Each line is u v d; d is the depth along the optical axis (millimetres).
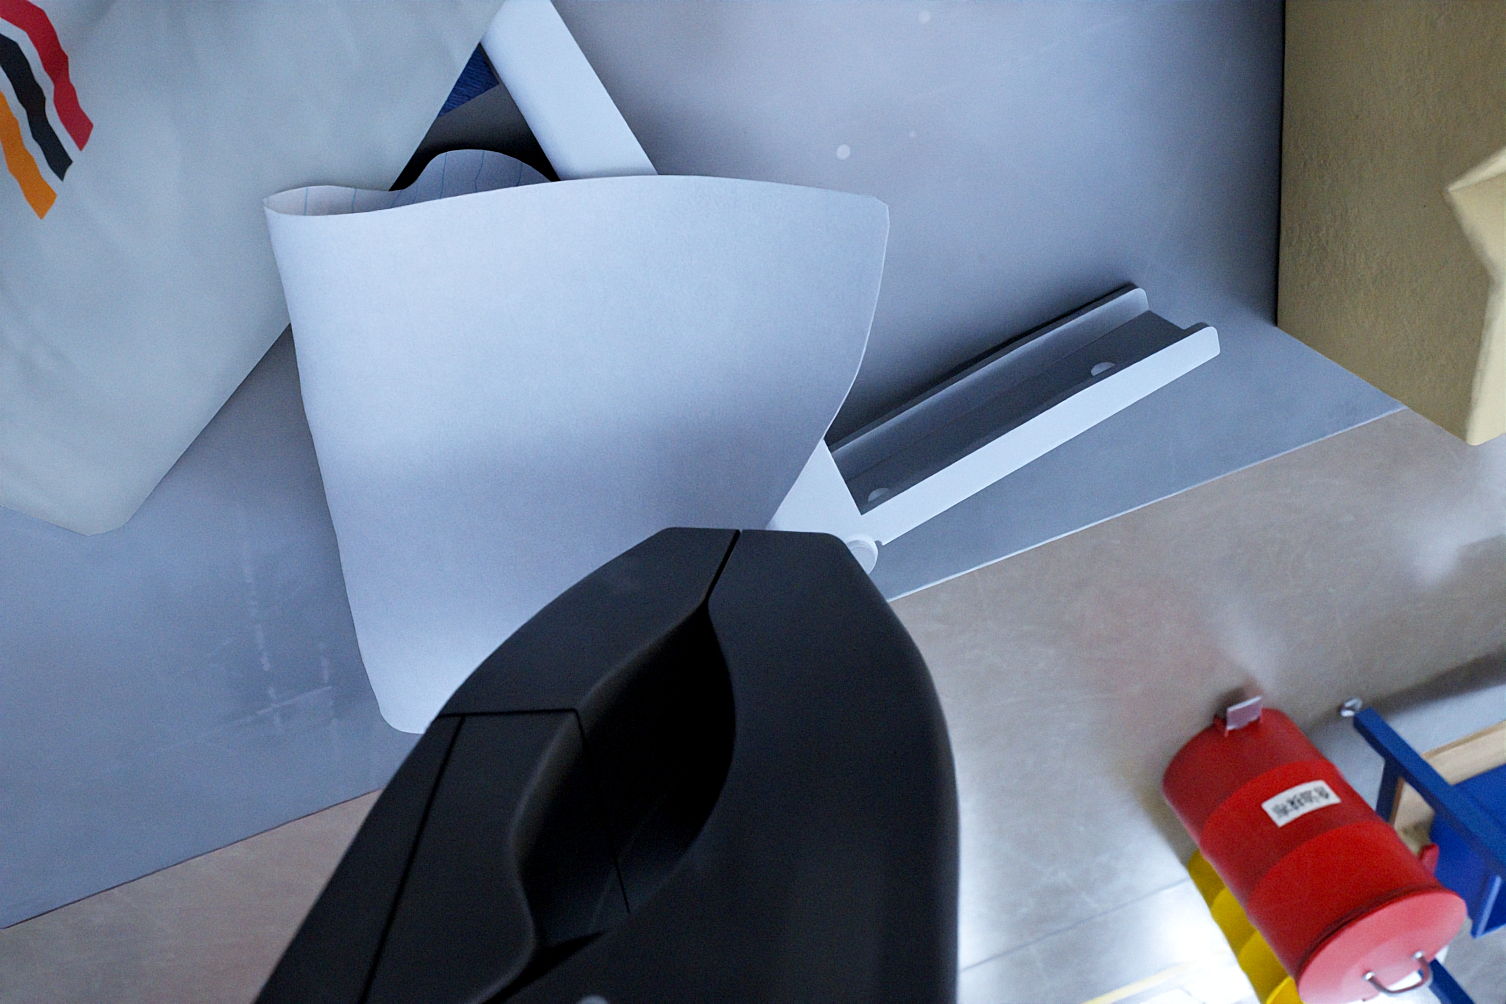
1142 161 228
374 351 162
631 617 130
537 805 104
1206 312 256
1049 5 203
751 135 201
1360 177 213
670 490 186
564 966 86
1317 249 235
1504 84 171
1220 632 1650
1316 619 1701
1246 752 1724
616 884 129
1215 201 239
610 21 183
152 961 1416
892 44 199
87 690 231
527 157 192
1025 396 241
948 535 275
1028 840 1839
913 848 93
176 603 225
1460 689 1953
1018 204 226
